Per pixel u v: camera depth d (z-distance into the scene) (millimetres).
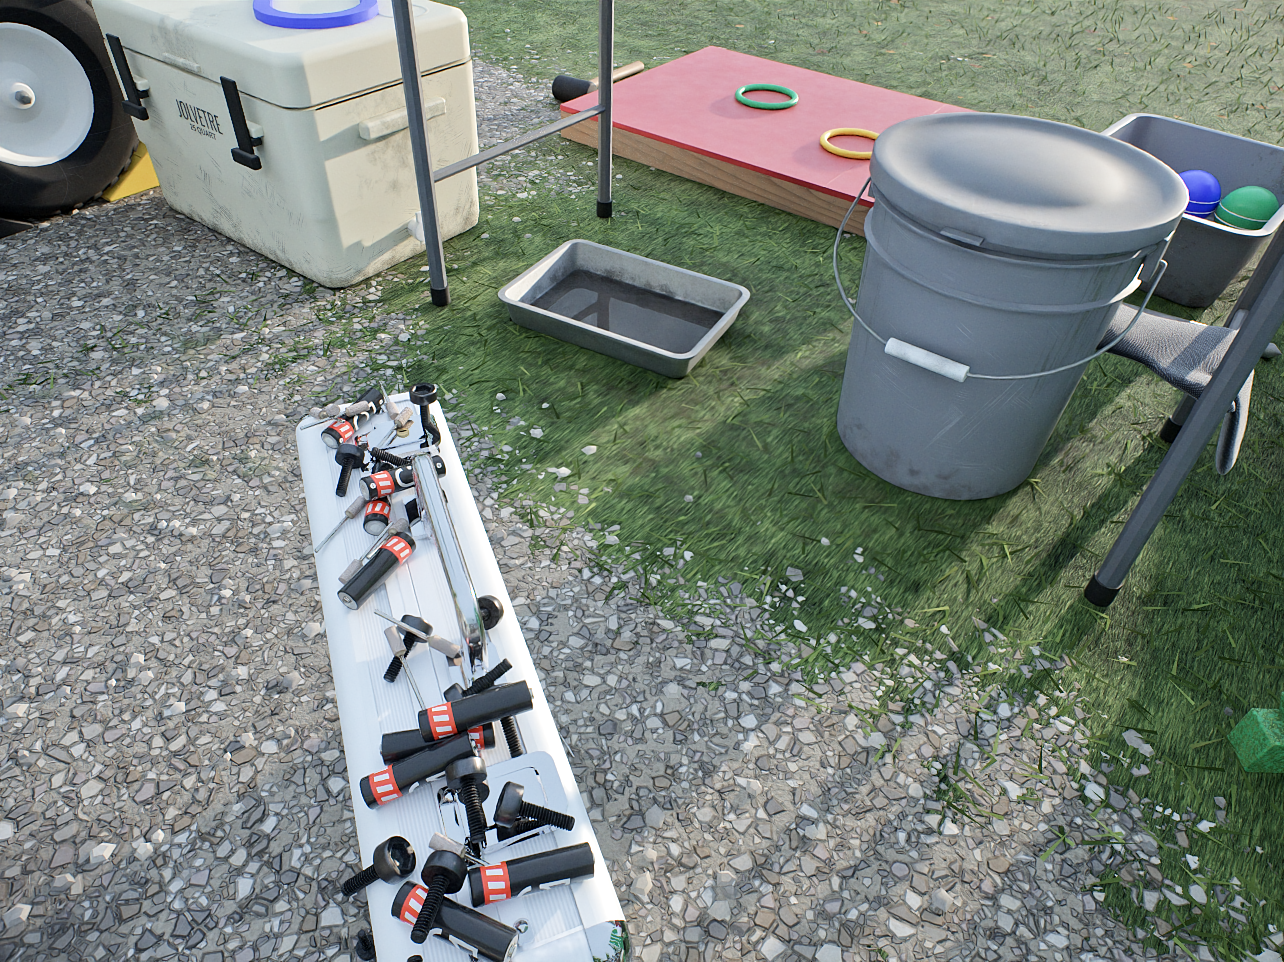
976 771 803
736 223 1637
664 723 830
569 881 341
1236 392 765
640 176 1785
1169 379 913
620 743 812
